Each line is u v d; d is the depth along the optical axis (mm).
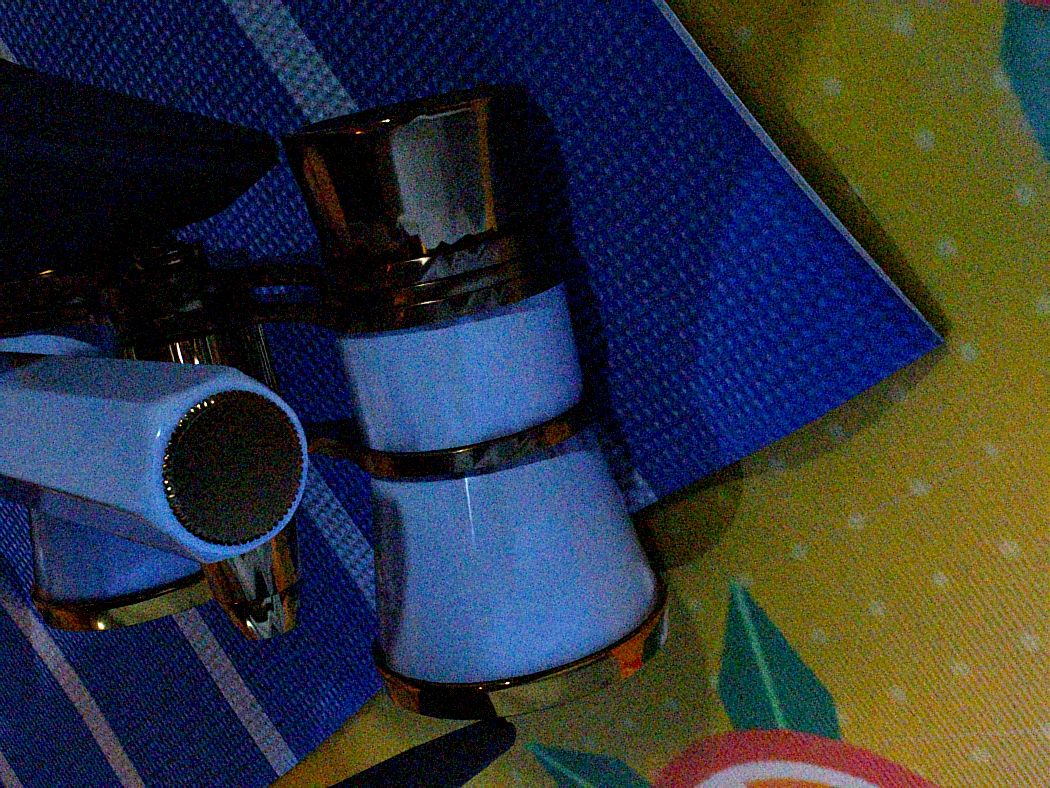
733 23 127
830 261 126
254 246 178
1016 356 122
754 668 155
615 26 132
